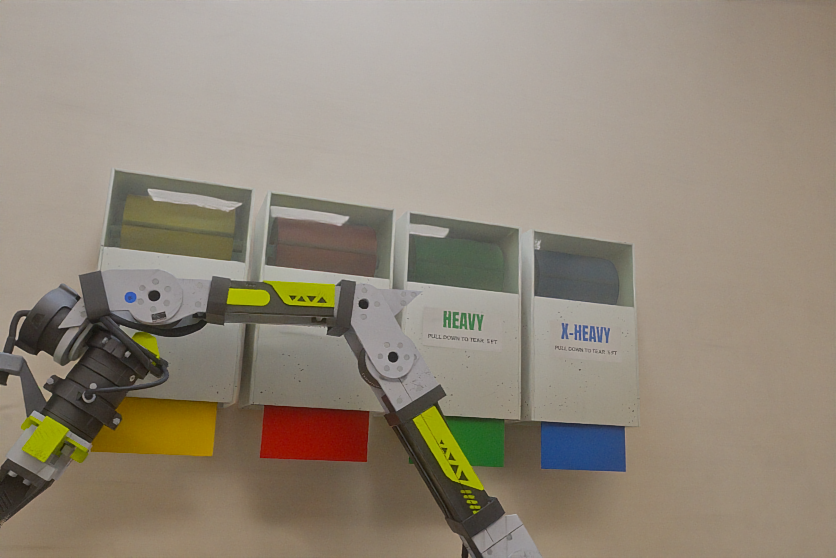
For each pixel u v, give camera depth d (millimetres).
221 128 1051
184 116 1038
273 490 970
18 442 646
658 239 1252
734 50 1401
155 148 1015
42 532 877
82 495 899
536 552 776
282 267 914
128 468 921
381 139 1127
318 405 892
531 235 1037
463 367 962
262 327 891
